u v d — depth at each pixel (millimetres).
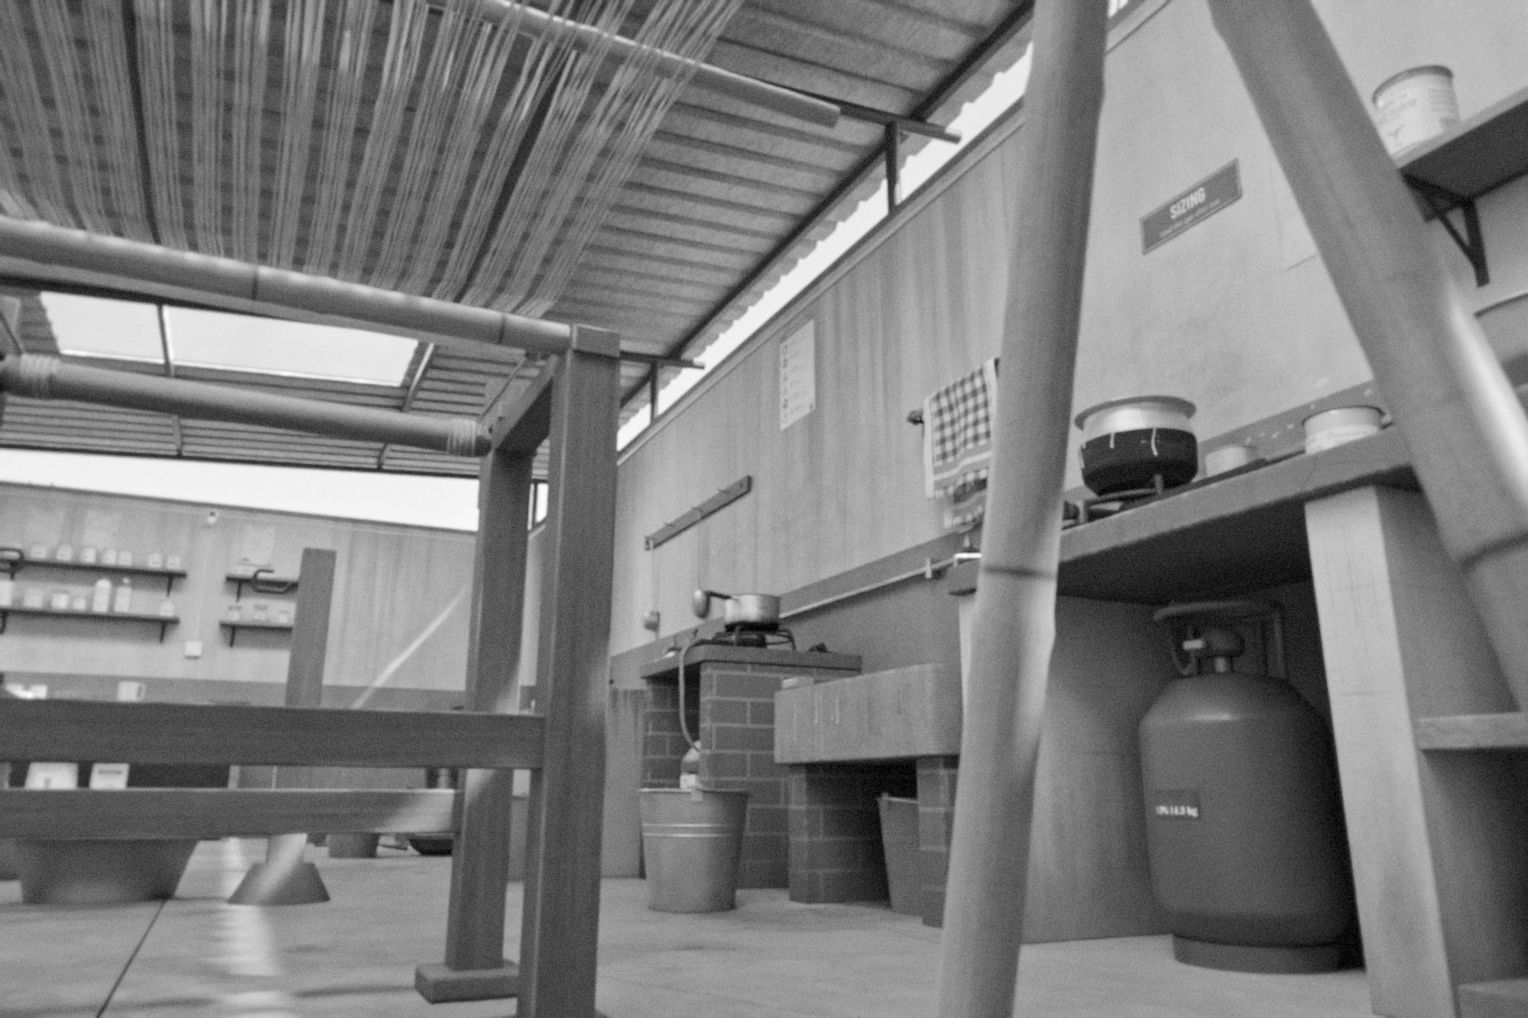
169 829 1393
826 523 3967
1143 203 2668
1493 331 1345
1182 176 2560
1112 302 2727
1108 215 2778
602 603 1249
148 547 7350
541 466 8711
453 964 1492
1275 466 1580
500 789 1574
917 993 1527
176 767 7121
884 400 3692
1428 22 2035
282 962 1801
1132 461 2067
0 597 6785
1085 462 2154
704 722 3362
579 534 1256
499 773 1578
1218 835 1750
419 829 1526
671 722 3840
